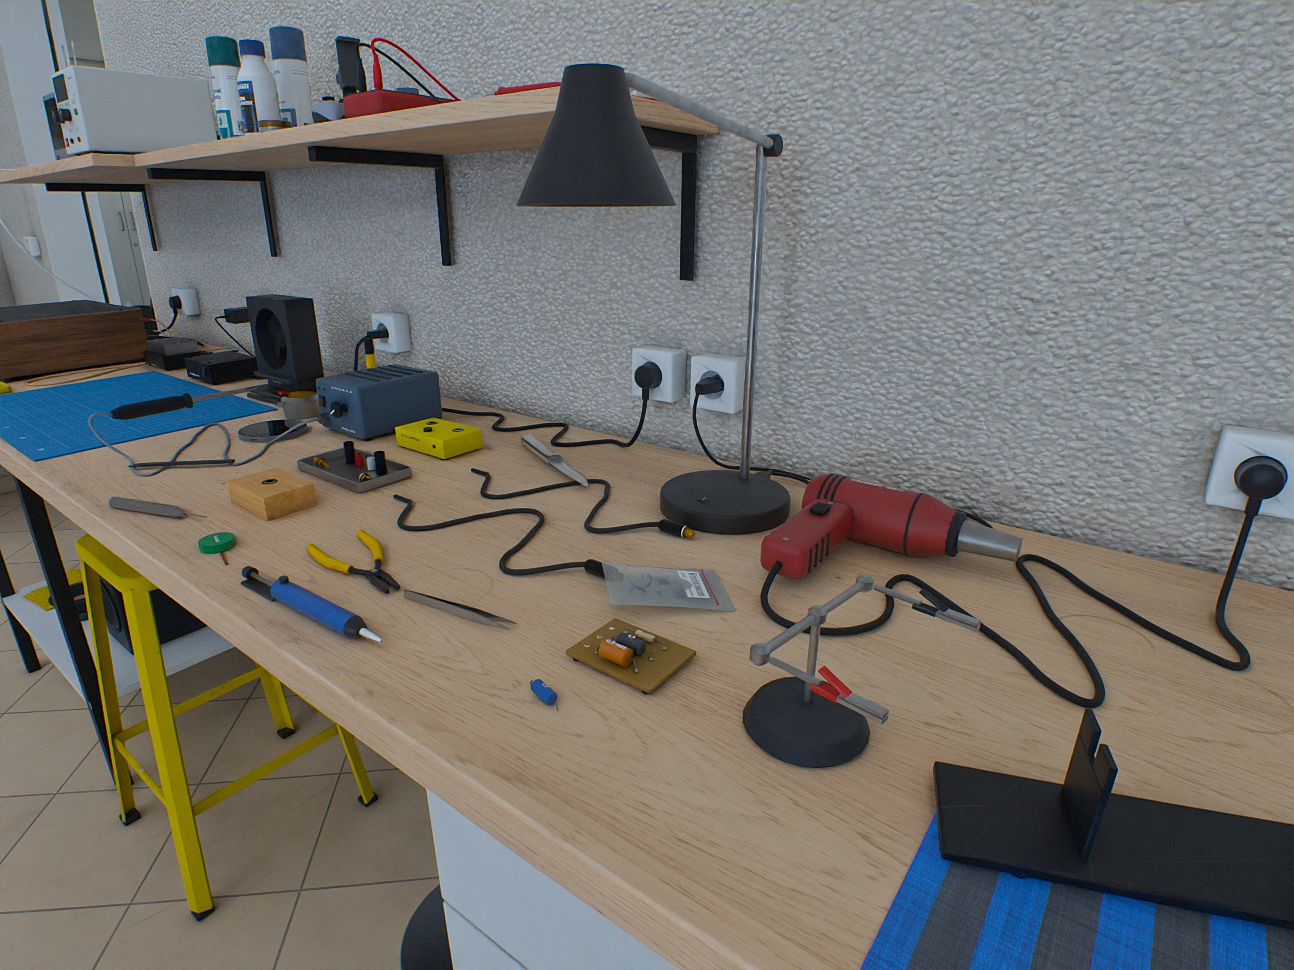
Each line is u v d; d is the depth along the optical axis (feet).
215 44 3.675
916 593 2.109
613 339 3.516
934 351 2.614
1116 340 2.258
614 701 1.632
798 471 3.098
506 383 4.078
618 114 1.659
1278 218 1.934
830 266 2.761
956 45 2.294
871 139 2.539
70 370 5.192
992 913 1.116
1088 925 1.091
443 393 4.459
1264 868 1.138
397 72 3.917
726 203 2.951
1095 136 2.140
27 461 3.211
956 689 1.674
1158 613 1.996
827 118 2.610
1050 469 2.485
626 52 3.031
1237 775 1.396
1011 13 2.178
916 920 1.107
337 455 3.248
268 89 3.666
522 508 2.668
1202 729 1.529
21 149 8.203
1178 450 2.236
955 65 2.313
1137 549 2.385
